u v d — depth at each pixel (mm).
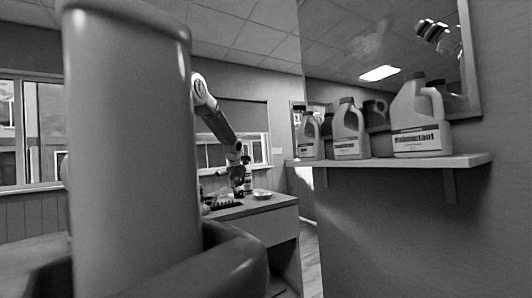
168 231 227
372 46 589
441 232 482
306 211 3085
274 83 3532
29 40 1999
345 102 593
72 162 189
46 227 1959
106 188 192
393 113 459
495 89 393
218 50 2764
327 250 822
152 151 222
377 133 608
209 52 2796
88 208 186
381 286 624
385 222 602
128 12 213
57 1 193
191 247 248
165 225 226
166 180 231
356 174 681
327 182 796
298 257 911
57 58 2095
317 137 721
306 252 2139
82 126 189
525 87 361
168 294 164
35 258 247
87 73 192
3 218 1823
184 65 265
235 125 3066
